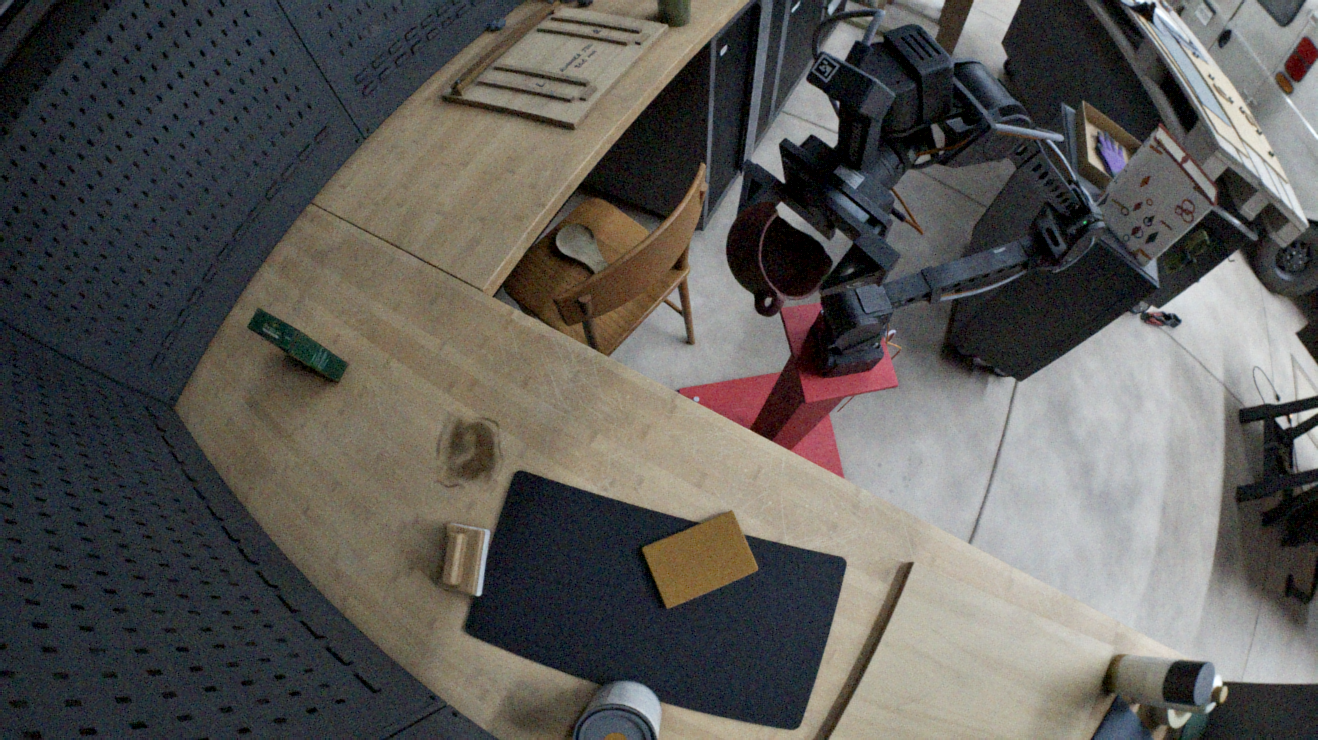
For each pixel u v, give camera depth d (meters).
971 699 0.475
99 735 0.127
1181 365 1.513
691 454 0.641
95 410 0.450
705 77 1.157
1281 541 1.054
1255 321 1.525
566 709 0.535
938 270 0.627
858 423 1.584
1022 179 1.243
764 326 1.729
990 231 1.446
